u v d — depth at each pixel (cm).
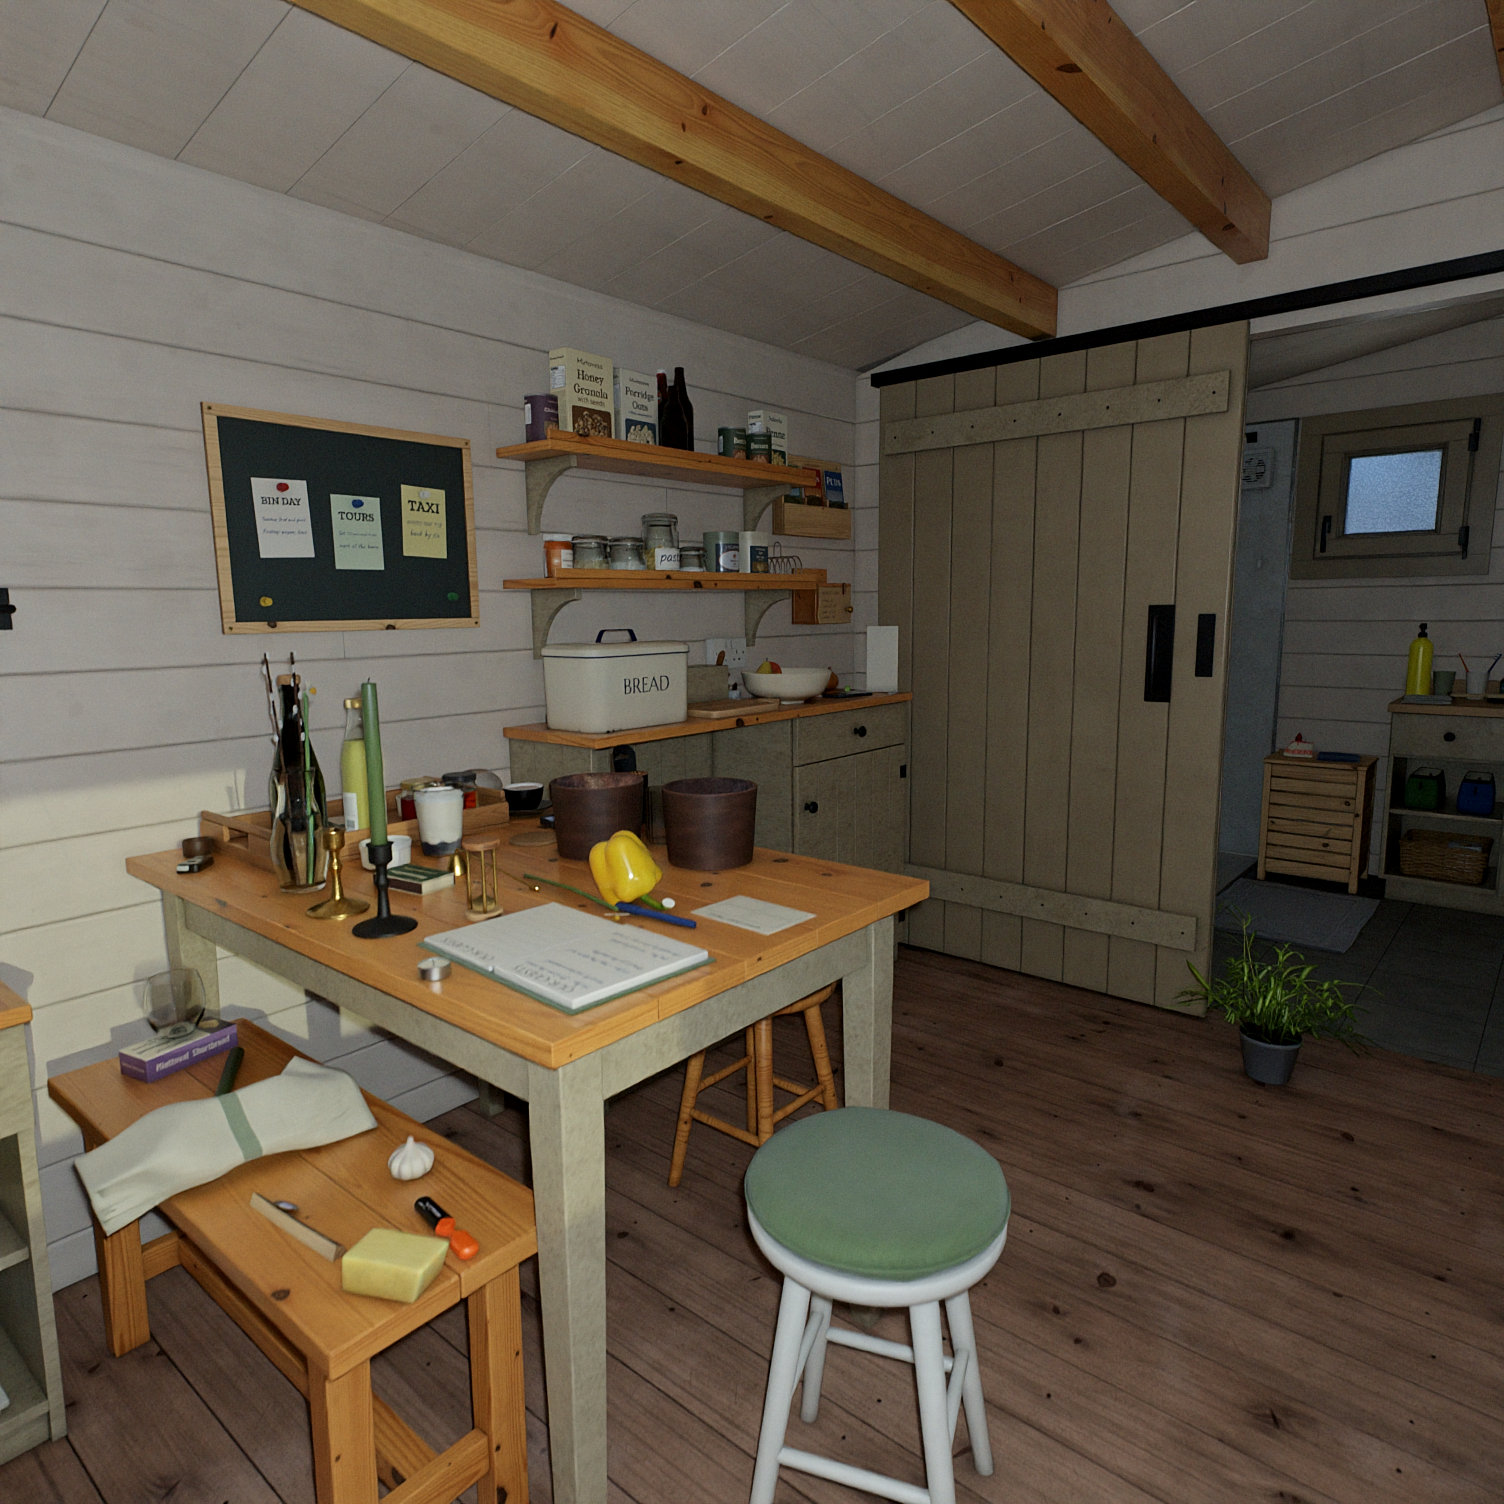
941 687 319.8
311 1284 108.7
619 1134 222.4
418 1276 104.4
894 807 314.1
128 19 141.4
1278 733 440.4
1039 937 308.0
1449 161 225.8
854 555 341.4
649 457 237.3
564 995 107.5
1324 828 400.6
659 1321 164.6
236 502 184.8
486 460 225.9
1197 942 277.1
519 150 183.5
